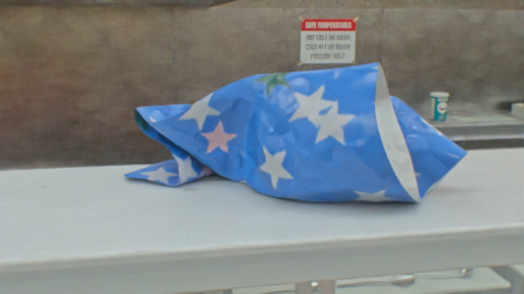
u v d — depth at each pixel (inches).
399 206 15.54
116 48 100.04
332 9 105.94
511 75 116.06
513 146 119.77
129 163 104.91
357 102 14.19
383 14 107.96
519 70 116.16
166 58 102.07
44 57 98.07
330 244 13.30
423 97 113.37
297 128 14.85
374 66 14.95
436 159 15.84
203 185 17.47
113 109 102.23
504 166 19.91
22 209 15.18
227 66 104.49
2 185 17.39
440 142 16.09
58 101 100.10
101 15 98.37
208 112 16.56
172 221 14.31
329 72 15.39
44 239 13.10
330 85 15.01
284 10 104.26
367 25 107.91
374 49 109.22
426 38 110.77
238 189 17.06
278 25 104.65
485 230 14.04
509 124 105.31
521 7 113.28
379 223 14.22
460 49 112.65
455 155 15.78
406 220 14.44
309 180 14.94
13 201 15.85
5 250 12.46
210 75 104.25
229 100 16.54
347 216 14.72
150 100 103.15
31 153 101.15
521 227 14.23
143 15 99.70
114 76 101.01
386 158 13.83
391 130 16.13
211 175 18.61
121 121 102.97
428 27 110.35
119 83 101.44
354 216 14.72
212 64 103.88
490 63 114.57
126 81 101.60
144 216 14.67
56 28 97.43
